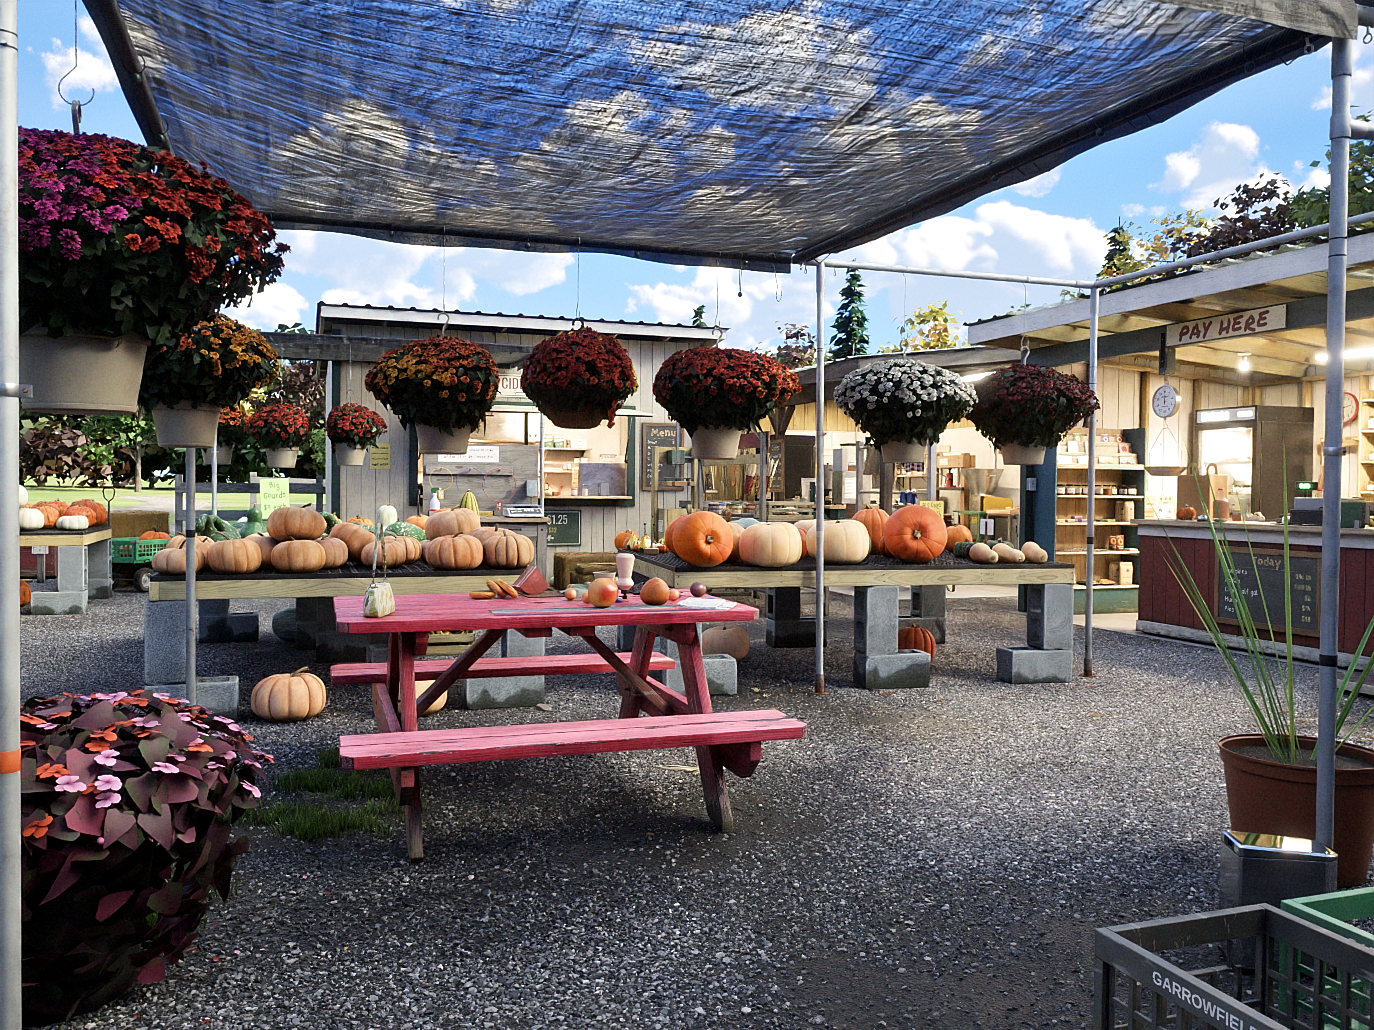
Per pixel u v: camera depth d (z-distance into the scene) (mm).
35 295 2272
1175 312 8453
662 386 5798
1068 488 10089
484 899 3049
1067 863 3388
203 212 2395
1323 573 2909
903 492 12070
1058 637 6537
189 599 5087
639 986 2516
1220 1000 1025
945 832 3669
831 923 2900
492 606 3976
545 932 2828
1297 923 1210
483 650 4013
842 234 5493
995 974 2595
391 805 3905
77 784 2140
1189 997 1060
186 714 2505
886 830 3699
